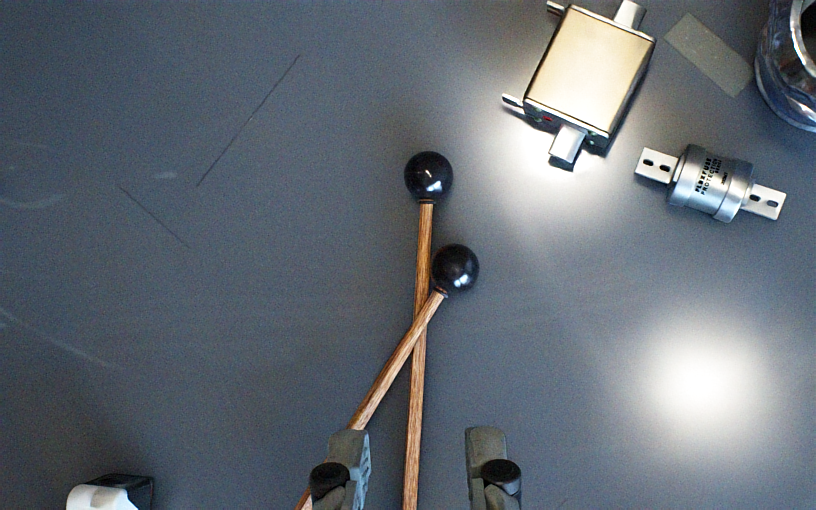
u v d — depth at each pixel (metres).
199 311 0.462
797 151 0.411
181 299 0.464
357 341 0.446
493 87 0.438
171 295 0.465
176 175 0.467
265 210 0.457
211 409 0.459
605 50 0.400
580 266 0.427
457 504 0.434
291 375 0.452
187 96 0.467
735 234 0.415
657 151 0.423
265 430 0.453
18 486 0.477
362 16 0.451
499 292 0.434
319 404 0.449
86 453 0.471
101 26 0.478
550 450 0.427
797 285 0.409
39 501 0.475
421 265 0.427
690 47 0.421
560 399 0.427
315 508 0.267
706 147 0.419
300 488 0.449
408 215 0.444
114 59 0.476
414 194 0.426
